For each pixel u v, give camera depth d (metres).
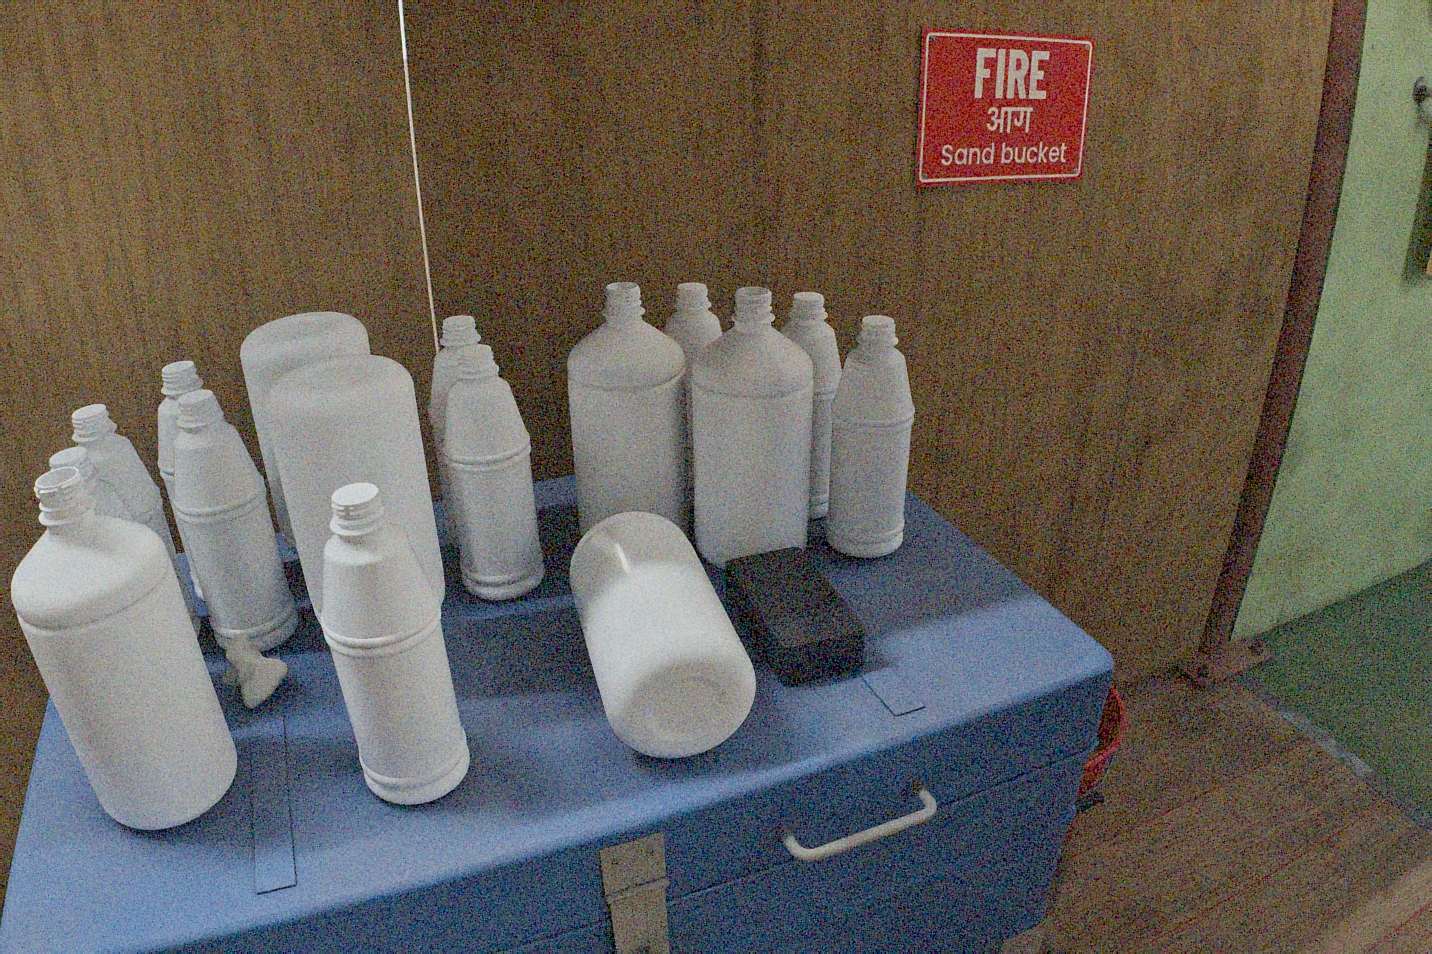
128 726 0.495
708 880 0.609
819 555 0.822
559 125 0.844
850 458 0.775
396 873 0.523
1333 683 1.594
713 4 0.843
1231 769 1.423
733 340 0.718
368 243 0.826
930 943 0.765
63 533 0.466
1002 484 1.266
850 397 0.756
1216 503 1.484
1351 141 1.250
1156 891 1.226
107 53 0.664
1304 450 1.527
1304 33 1.124
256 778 0.583
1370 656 1.657
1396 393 1.582
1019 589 0.773
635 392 0.730
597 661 0.601
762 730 0.631
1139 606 1.520
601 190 0.888
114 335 0.768
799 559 0.750
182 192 0.741
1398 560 1.870
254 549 0.665
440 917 0.534
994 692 0.660
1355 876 1.212
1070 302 1.172
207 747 0.542
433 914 0.531
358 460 0.565
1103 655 0.693
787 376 0.708
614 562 0.646
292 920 0.495
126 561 0.478
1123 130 1.084
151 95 0.695
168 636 0.503
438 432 0.779
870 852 0.668
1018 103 1.011
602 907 0.583
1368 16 1.156
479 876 0.531
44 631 0.458
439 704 0.549
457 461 0.703
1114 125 1.076
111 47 0.663
